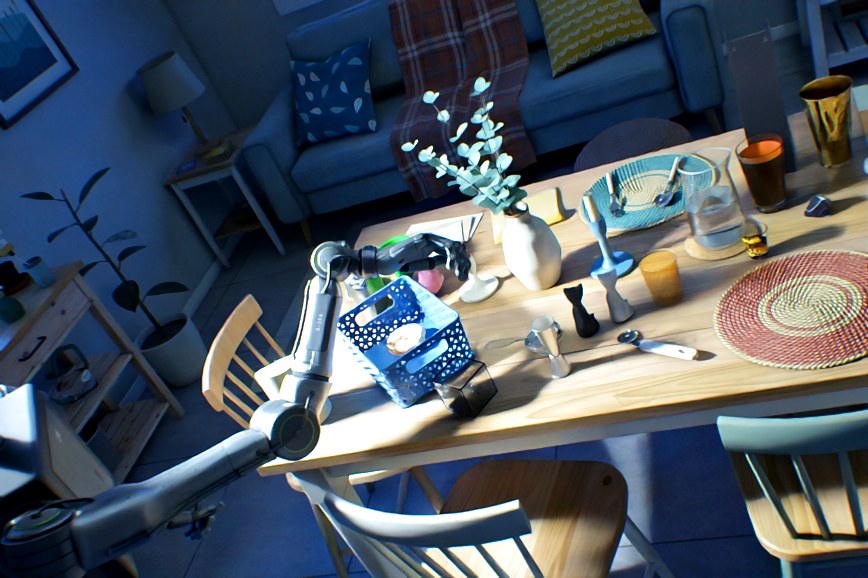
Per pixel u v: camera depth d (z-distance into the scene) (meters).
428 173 3.840
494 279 1.983
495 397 1.671
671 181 2.015
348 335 1.926
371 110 3.999
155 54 4.386
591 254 1.930
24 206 3.434
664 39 3.530
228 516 2.913
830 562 1.790
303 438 1.586
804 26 3.898
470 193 1.804
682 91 3.449
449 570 1.777
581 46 3.594
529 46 4.149
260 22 4.519
